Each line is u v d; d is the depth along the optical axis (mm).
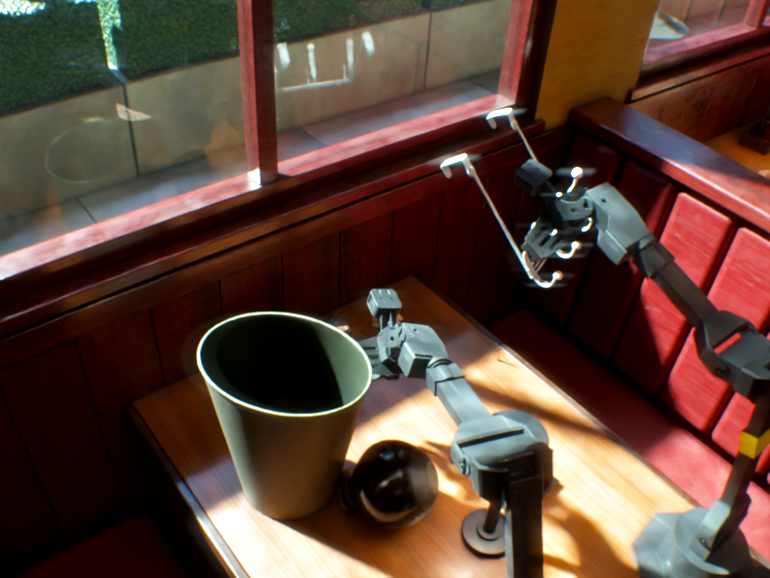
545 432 1068
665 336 1788
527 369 1537
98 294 1213
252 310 1479
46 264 1163
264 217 1370
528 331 2067
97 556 1473
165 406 1405
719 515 1071
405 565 1183
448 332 1609
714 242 1607
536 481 843
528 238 1158
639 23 1777
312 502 1209
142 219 1263
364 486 1162
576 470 1346
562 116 1791
